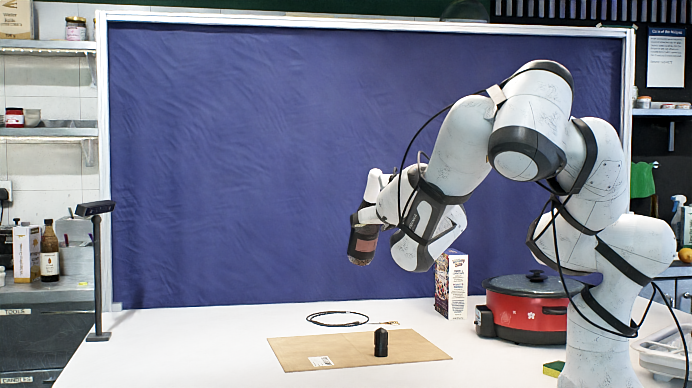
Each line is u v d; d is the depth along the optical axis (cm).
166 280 230.7
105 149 220.8
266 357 176.2
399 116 241.0
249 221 234.3
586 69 252.5
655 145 362.4
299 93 234.6
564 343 185.1
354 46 237.1
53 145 302.9
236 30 229.8
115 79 223.9
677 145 365.0
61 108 302.7
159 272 230.1
